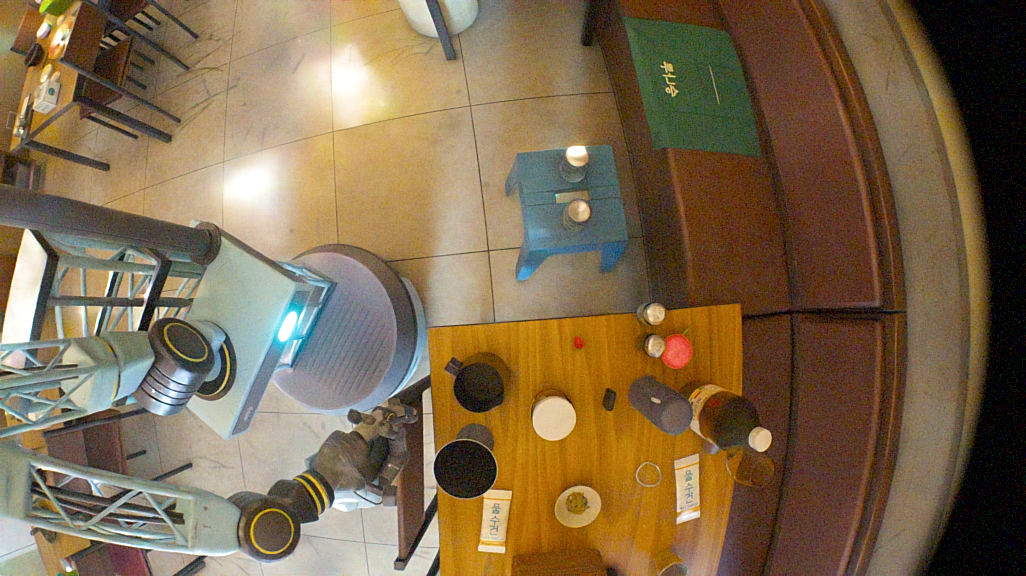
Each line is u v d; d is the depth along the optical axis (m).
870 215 0.484
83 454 1.298
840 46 0.457
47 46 1.475
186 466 1.907
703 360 0.734
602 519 0.780
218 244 0.786
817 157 0.635
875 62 0.372
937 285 0.323
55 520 0.297
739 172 0.927
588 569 0.701
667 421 0.570
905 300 0.426
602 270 1.403
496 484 0.849
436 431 0.888
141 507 0.359
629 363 0.781
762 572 0.837
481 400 0.859
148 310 0.706
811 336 0.747
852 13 0.377
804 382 0.774
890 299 0.455
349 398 1.390
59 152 1.814
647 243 1.392
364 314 1.382
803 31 0.529
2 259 2.150
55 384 0.496
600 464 0.789
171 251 0.783
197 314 0.806
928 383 0.342
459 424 0.875
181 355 0.646
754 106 0.908
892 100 0.361
